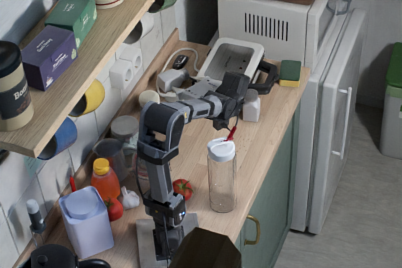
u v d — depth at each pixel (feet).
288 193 9.078
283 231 9.428
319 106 8.403
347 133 10.111
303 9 7.653
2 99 4.573
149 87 7.869
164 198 5.840
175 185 6.641
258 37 8.091
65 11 5.312
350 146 11.222
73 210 6.049
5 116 4.672
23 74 4.638
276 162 7.944
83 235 6.131
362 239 9.971
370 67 11.346
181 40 8.419
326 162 8.914
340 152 8.905
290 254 9.862
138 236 6.405
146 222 6.512
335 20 8.694
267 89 7.497
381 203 10.401
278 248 9.287
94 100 5.531
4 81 4.493
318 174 9.100
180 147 7.226
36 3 5.551
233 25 8.116
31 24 5.561
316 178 9.162
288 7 7.687
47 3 5.702
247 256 7.580
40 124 4.806
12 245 5.993
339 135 9.306
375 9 10.598
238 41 7.894
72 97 4.980
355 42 8.736
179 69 8.028
